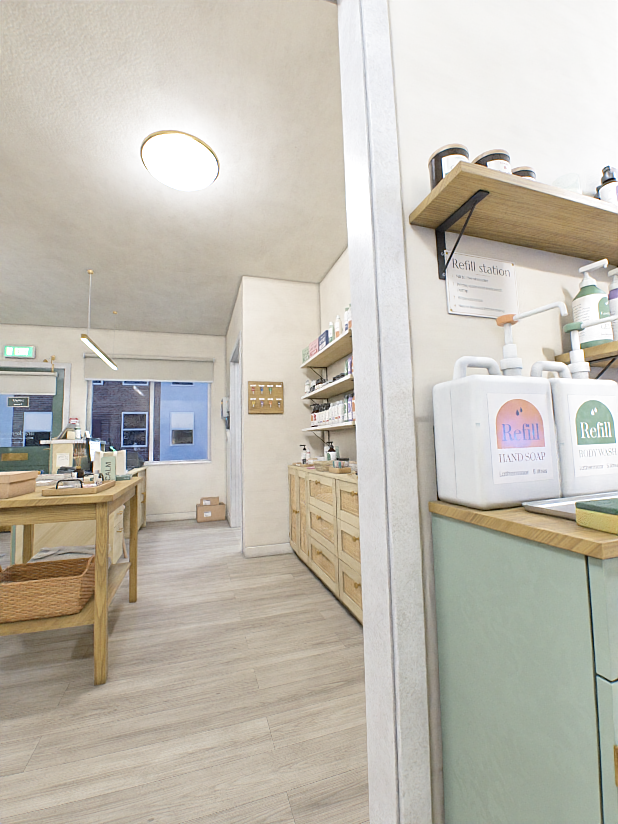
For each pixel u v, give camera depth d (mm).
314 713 1306
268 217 2541
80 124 1732
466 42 915
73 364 4670
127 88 1564
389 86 800
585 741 417
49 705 1358
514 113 940
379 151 772
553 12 1050
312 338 3572
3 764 1088
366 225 781
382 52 805
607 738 395
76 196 2245
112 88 1560
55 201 2281
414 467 716
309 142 1901
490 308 833
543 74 998
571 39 1062
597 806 400
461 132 872
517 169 773
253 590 2453
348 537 2016
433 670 699
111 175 2082
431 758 679
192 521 4740
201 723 1267
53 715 1305
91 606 1664
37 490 1751
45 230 2585
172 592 2445
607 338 800
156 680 1512
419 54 859
